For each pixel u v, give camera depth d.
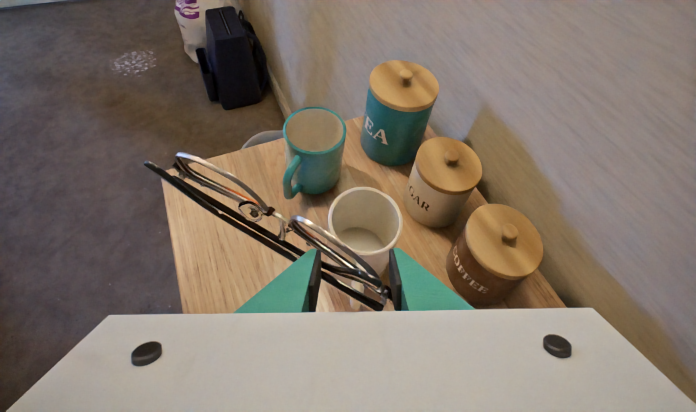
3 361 1.071
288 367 0.080
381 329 0.093
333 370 0.080
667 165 0.343
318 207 0.521
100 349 0.086
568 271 0.479
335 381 0.077
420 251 0.495
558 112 0.434
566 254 0.475
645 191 0.366
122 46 2.048
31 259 1.265
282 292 0.136
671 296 0.369
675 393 0.074
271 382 0.076
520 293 0.473
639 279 0.395
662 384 0.076
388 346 0.087
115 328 0.093
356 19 0.861
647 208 0.369
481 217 0.432
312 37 1.183
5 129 1.599
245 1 2.108
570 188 0.445
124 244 1.335
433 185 0.457
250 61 1.704
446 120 0.640
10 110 1.669
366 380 0.077
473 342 0.088
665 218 0.356
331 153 0.474
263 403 0.071
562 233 0.473
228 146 1.681
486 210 0.439
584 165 0.420
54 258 1.276
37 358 1.087
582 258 0.454
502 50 0.488
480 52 0.525
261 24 1.859
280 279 0.146
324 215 0.514
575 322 0.096
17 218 1.352
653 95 0.339
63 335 1.132
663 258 0.367
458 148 0.499
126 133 1.661
